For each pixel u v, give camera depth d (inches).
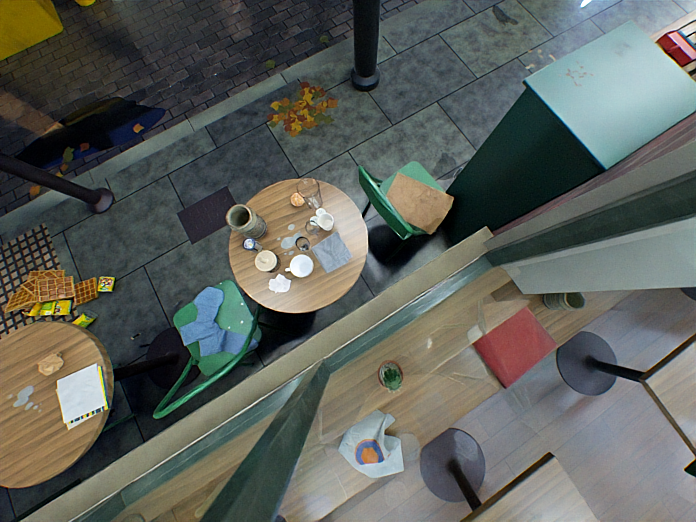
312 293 36.83
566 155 29.14
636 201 15.42
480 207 48.78
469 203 51.26
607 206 18.04
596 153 26.27
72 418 33.36
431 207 50.49
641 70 28.47
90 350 35.32
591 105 27.50
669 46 57.41
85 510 30.21
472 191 48.28
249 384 33.09
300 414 18.19
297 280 37.23
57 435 33.08
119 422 55.60
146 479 29.13
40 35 81.19
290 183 40.44
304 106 76.24
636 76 28.29
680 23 59.88
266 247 38.29
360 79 74.38
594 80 28.18
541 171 33.11
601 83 28.10
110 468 31.11
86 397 33.89
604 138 26.64
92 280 65.37
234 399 32.73
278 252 38.12
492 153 38.83
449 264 36.25
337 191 40.11
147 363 52.31
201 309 46.50
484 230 37.27
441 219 50.43
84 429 33.23
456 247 36.76
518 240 28.49
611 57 28.85
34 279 62.11
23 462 32.42
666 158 14.58
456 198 54.47
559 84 28.08
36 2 75.62
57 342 35.56
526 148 33.22
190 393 31.65
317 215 38.56
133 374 48.92
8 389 34.28
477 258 36.57
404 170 52.25
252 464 11.98
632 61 28.73
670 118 27.14
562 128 27.92
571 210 21.77
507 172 38.25
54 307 62.82
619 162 26.48
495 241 33.98
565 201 22.95
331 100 76.57
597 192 19.07
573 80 28.19
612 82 28.13
